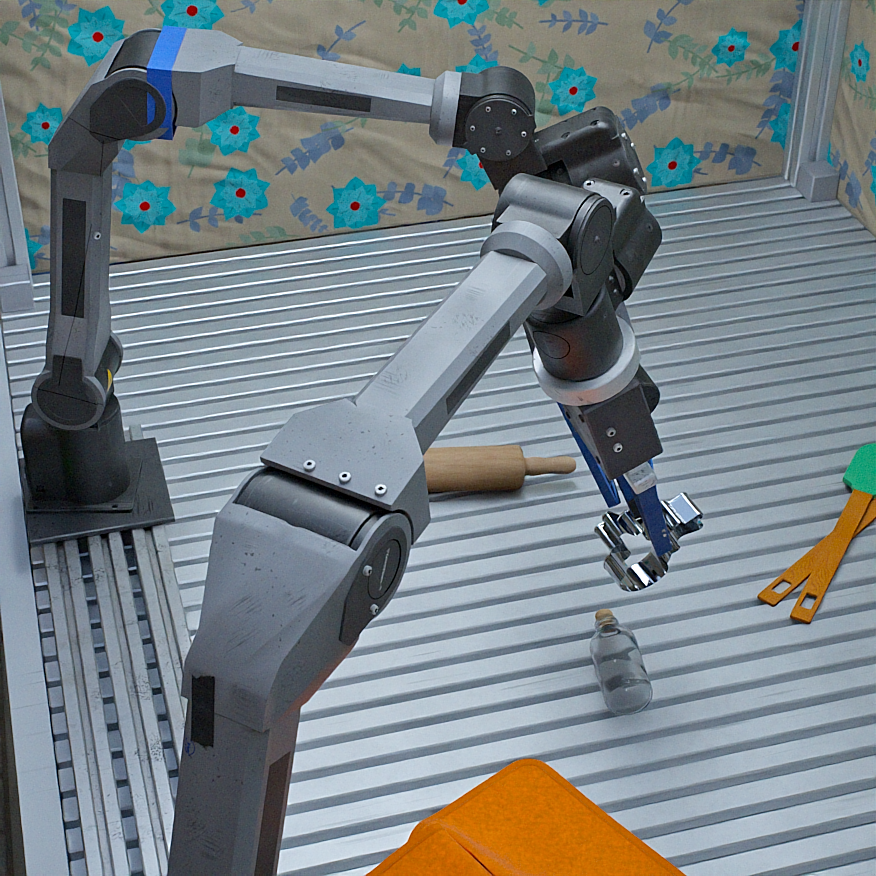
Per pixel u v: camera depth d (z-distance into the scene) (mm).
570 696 1351
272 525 823
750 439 1626
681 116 2000
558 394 1078
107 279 1385
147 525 1464
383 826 1239
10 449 1616
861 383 1707
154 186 1865
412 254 1923
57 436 1438
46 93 1769
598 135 1250
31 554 1483
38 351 1753
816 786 1260
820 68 1967
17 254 1823
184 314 1814
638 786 1260
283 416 1657
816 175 2009
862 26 1912
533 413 1662
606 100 1959
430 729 1308
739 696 1338
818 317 1812
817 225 1982
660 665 1367
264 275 1883
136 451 1547
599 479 1246
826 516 1535
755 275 1885
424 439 877
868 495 1536
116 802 1207
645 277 1881
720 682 1351
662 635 1397
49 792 1258
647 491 1150
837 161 2021
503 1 1851
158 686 1348
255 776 820
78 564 1424
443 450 1540
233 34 1787
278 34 1801
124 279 1875
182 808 844
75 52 1752
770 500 1548
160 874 1154
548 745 1294
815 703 1344
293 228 1943
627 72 1945
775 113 2034
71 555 1433
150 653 1378
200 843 843
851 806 1244
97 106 1236
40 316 1820
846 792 1268
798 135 2024
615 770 1275
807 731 1312
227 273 1889
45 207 1843
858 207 1988
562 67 1918
